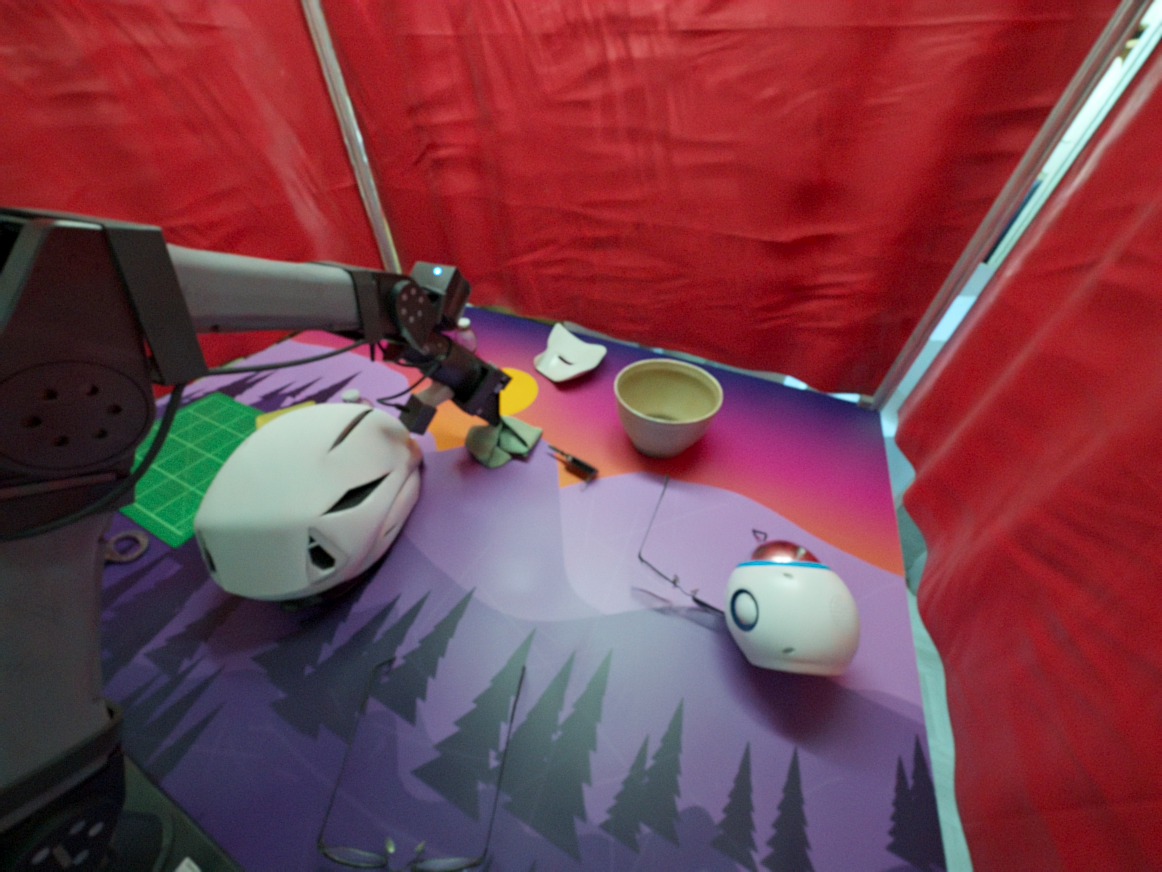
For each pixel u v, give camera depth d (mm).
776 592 360
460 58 736
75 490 208
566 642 429
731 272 736
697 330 838
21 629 206
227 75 693
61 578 215
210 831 320
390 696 390
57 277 181
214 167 722
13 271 174
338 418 470
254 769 348
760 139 606
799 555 387
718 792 341
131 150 620
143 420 220
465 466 619
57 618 217
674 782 345
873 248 618
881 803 338
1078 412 361
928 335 631
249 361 833
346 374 803
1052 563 325
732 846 317
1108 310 352
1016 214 3042
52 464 192
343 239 979
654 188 710
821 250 669
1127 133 393
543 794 338
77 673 231
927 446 605
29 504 195
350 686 395
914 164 545
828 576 369
